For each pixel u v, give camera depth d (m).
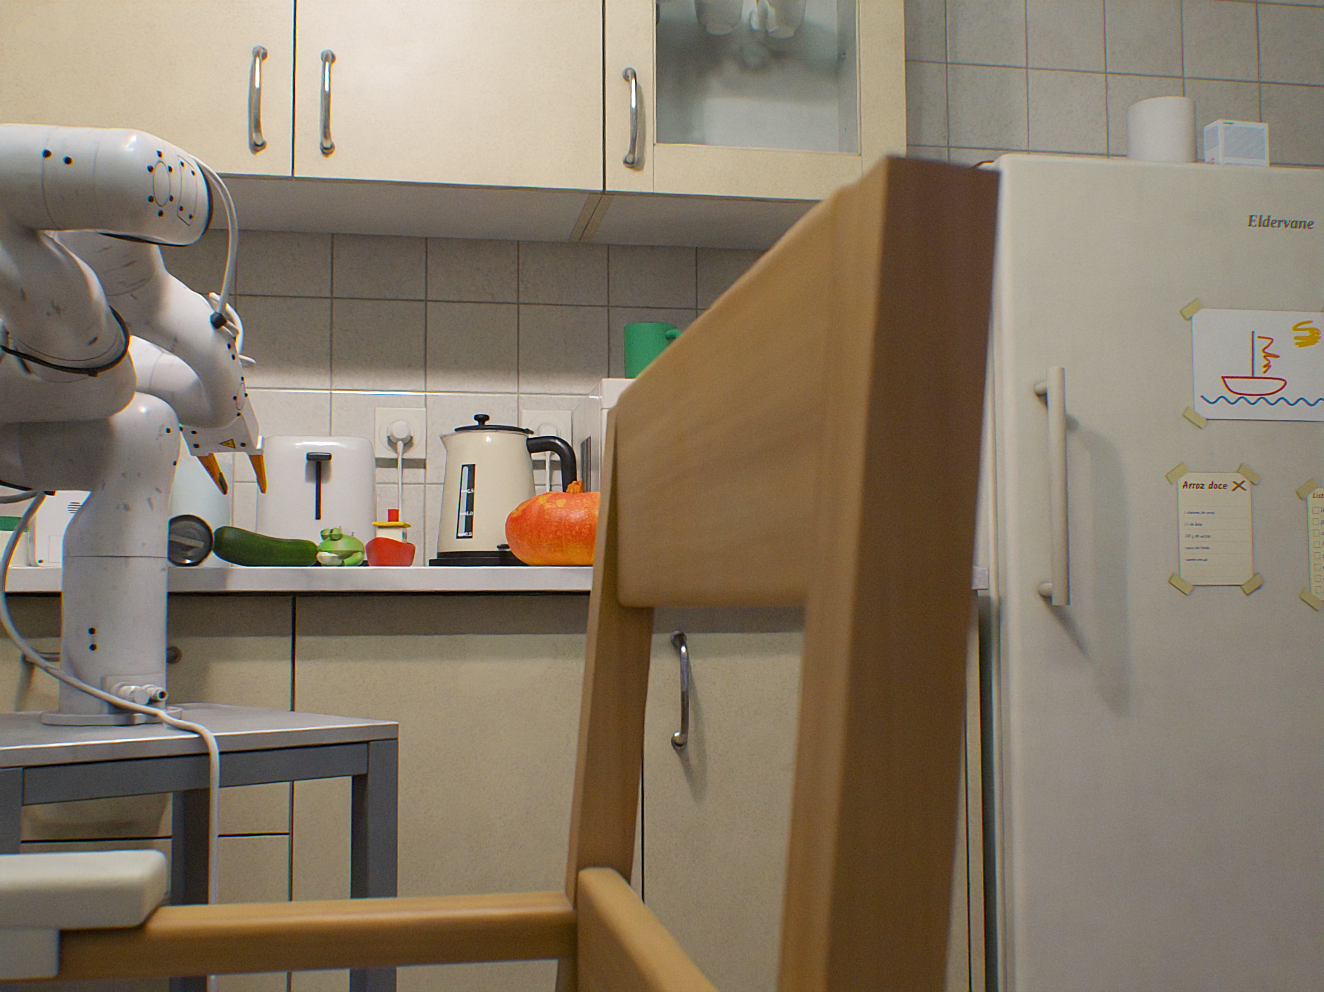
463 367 2.445
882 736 0.261
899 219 0.269
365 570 1.795
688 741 1.890
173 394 1.508
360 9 2.122
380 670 1.829
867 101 2.247
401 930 0.563
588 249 2.495
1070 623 1.937
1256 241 2.022
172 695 1.785
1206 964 1.937
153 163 1.208
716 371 0.408
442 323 2.444
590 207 2.254
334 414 2.404
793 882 0.281
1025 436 1.944
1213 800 1.955
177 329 1.435
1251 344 2.008
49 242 1.248
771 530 0.347
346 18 2.118
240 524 2.366
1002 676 1.951
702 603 0.431
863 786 0.260
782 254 0.339
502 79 2.151
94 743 1.204
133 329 1.417
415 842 1.823
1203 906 1.942
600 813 0.581
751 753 1.903
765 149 2.217
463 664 1.847
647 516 0.517
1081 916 1.912
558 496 1.910
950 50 2.634
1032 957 1.897
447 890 1.825
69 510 1.805
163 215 1.241
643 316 2.504
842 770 0.260
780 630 1.921
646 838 1.872
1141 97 2.692
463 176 2.132
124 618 1.388
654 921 0.478
